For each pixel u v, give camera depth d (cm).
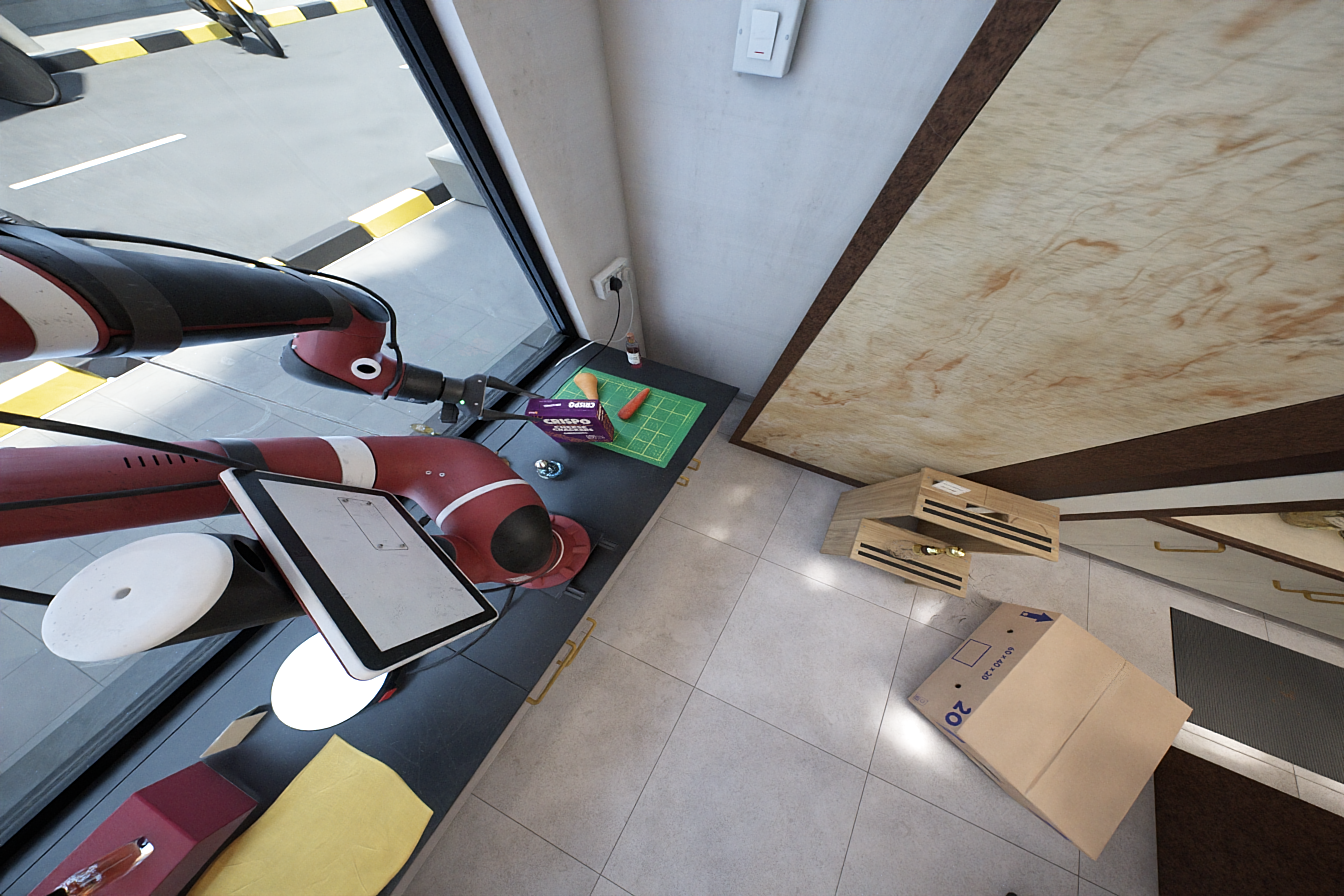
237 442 31.0
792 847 89.8
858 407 85.3
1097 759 84.9
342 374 45.7
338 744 59.4
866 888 86.4
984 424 72.9
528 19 46.9
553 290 86.6
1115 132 30.0
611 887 86.1
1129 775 83.6
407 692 63.2
